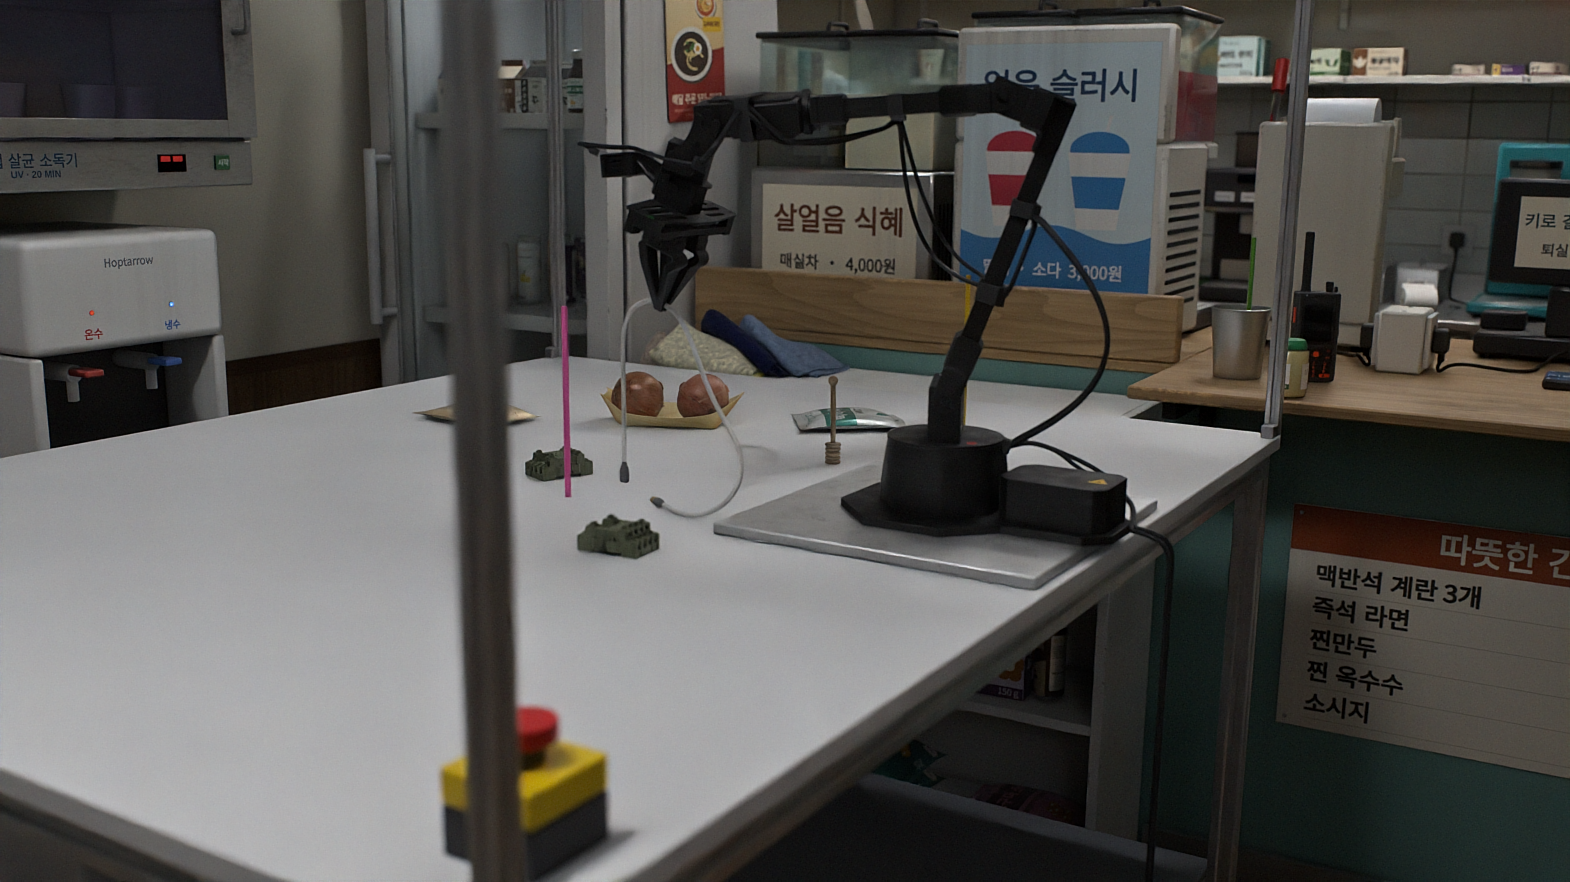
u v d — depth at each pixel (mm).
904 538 1474
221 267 2695
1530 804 2324
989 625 1254
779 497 1633
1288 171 1990
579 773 835
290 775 947
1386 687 2399
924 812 2373
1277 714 2497
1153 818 1512
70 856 947
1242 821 2565
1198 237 2785
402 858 841
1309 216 2623
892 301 2720
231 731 1014
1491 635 2305
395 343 3002
